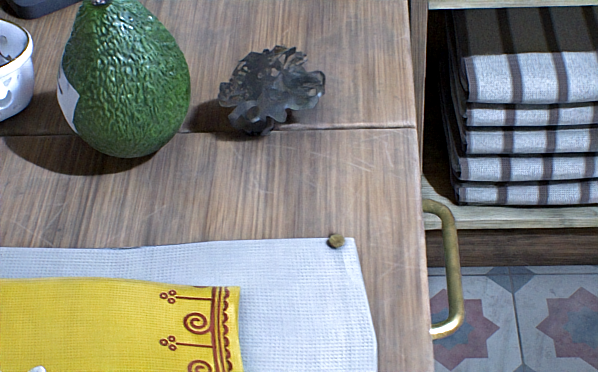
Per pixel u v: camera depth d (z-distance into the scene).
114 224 0.553
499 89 1.393
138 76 0.534
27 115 0.620
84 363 0.476
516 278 1.611
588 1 1.275
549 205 1.549
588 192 1.516
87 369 0.474
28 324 0.492
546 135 1.458
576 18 1.476
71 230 0.552
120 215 0.558
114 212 0.560
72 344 0.484
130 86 0.535
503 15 1.486
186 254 0.527
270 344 0.484
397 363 0.482
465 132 1.473
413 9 1.285
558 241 1.587
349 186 0.565
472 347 1.525
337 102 0.614
